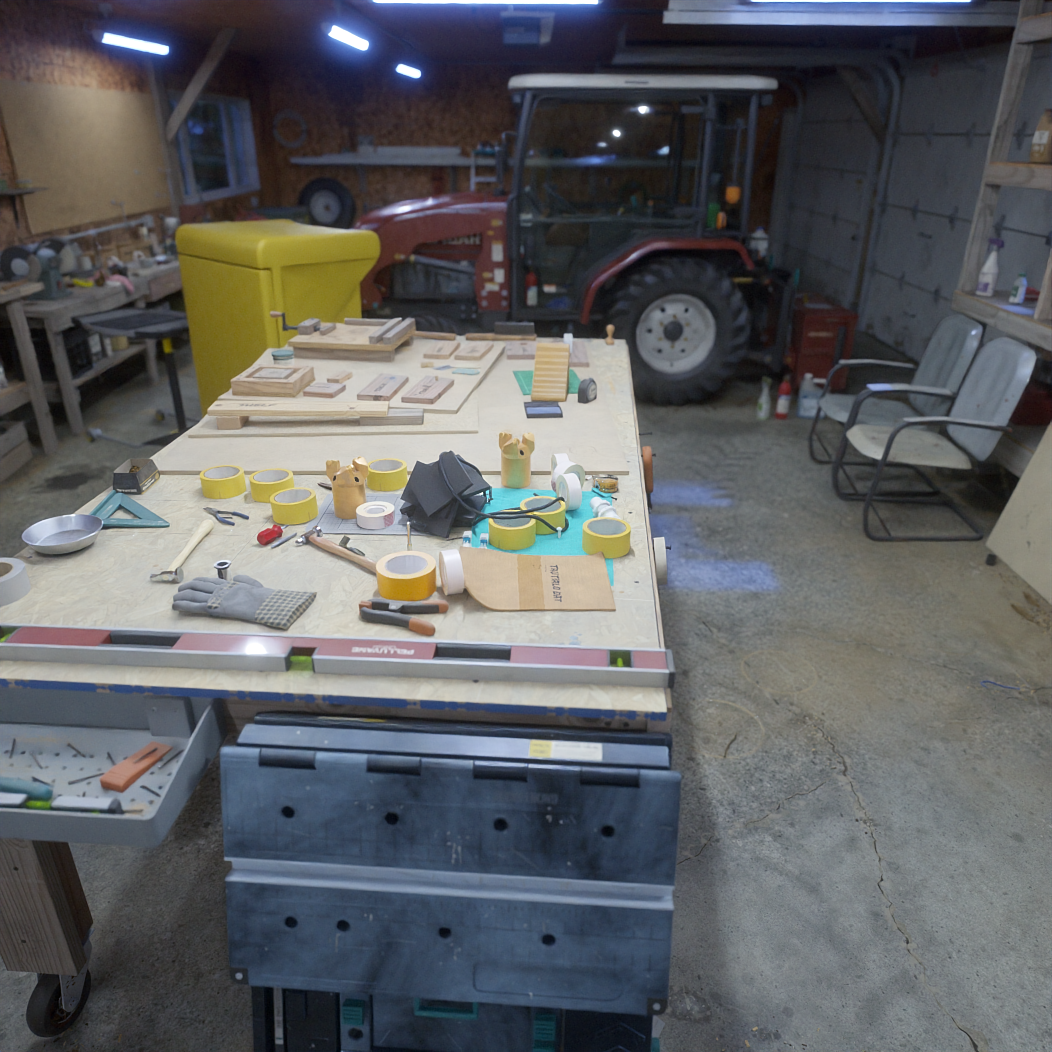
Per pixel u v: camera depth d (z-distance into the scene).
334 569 1.658
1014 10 4.573
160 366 6.774
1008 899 2.107
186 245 4.190
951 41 6.554
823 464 4.867
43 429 4.872
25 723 1.396
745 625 3.271
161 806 1.170
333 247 4.034
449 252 5.783
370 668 1.329
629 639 1.436
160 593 1.568
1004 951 1.973
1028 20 3.805
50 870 1.592
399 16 6.540
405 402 2.546
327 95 10.886
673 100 5.868
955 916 2.060
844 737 2.668
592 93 5.127
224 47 7.382
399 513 1.893
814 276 9.528
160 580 1.613
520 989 1.255
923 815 2.365
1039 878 2.167
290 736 1.243
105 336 4.642
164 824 1.181
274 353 2.847
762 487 4.546
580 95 5.118
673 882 1.200
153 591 1.574
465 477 1.755
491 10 6.174
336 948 1.257
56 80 5.998
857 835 2.296
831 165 9.005
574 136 11.111
